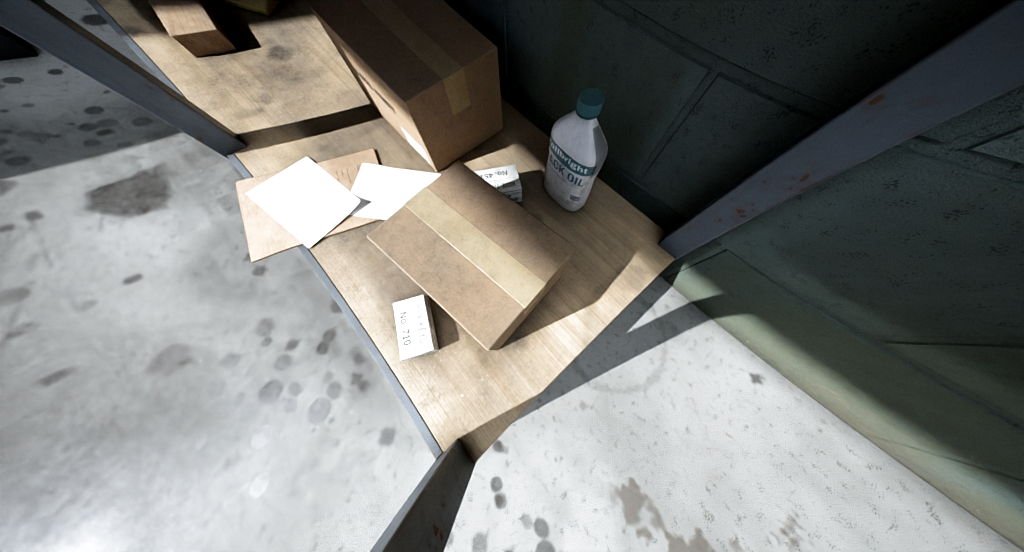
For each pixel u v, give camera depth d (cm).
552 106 62.1
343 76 72.8
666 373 63.5
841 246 39.1
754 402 61.6
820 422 60.7
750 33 32.4
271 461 58.9
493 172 55.5
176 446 60.7
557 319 49.2
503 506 55.2
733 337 66.4
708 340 66.2
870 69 29.0
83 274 74.1
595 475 56.8
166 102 54.2
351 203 58.0
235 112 67.7
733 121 37.9
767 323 56.3
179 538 56.0
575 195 51.5
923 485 58.0
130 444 61.3
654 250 54.1
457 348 47.6
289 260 75.0
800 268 44.4
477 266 36.3
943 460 52.7
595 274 52.4
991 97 22.8
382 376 63.9
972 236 32.2
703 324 67.5
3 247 76.6
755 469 57.6
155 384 64.9
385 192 59.3
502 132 66.1
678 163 47.2
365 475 57.4
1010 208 30.0
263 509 56.5
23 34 45.6
